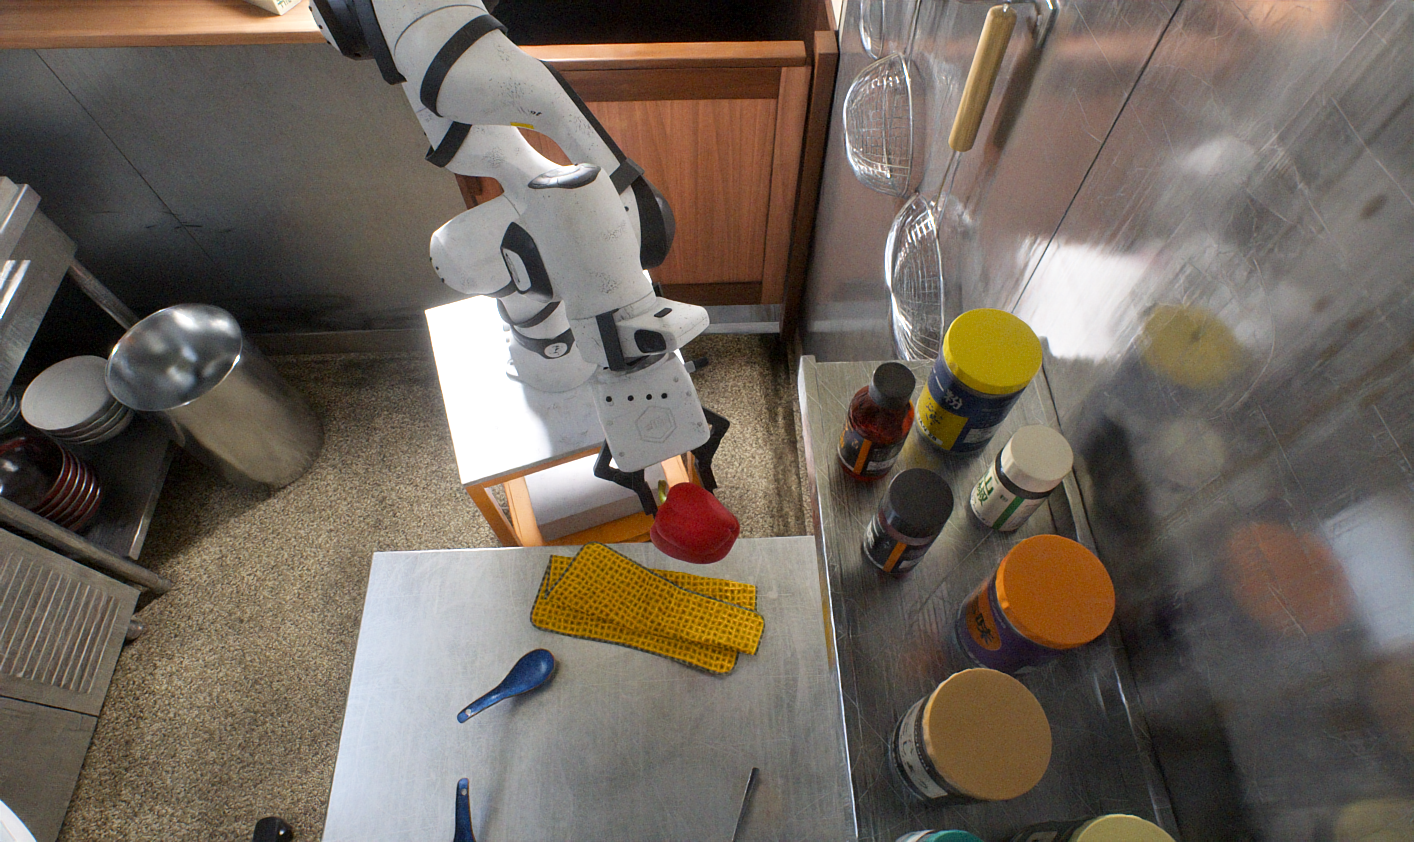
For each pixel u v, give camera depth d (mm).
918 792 500
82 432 1802
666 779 994
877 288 1250
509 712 1032
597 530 1773
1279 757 398
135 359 1787
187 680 1803
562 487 1715
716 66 1507
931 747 435
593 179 703
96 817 1660
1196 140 447
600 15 3094
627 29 3050
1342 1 344
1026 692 448
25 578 1479
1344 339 350
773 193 1809
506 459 1303
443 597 1108
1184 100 457
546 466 1331
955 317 881
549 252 716
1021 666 521
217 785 1694
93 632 1645
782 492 2065
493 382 1379
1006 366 561
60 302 2010
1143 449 514
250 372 1775
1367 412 339
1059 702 554
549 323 1227
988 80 699
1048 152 635
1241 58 408
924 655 570
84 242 1826
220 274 1947
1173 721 489
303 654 1837
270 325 2139
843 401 678
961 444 632
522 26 3053
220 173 1667
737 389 2223
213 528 1992
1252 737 418
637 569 1122
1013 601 475
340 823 963
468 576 1124
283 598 1903
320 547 1970
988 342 571
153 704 1776
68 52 1406
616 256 714
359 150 1633
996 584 489
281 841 1618
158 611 1883
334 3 843
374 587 1114
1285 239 383
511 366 1387
